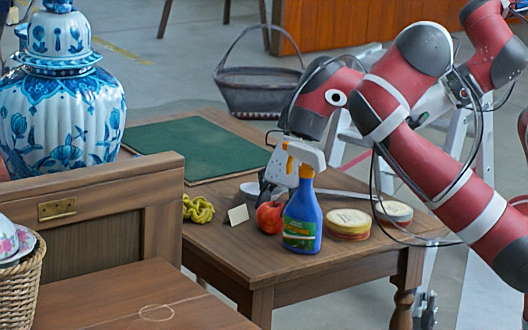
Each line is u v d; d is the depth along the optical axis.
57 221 2.206
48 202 2.179
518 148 5.403
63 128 2.214
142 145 2.982
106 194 2.252
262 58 6.609
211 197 2.713
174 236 2.382
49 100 2.207
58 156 2.243
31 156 2.246
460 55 6.890
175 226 2.376
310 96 2.519
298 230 2.435
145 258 2.356
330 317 3.775
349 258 2.475
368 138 2.115
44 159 2.245
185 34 7.016
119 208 2.280
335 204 2.712
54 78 2.240
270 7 7.786
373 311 3.829
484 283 2.804
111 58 6.451
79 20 2.248
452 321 3.793
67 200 2.202
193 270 2.603
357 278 2.585
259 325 2.431
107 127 2.268
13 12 3.974
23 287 1.956
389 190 4.338
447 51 2.136
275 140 3.102
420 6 7.162
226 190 2.757
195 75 6.230
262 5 6.669
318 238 2.442
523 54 2.558
